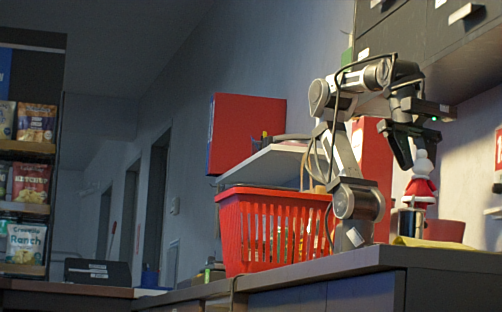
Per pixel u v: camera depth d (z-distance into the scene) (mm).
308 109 4936
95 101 9950
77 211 14105
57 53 6217
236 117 5228
